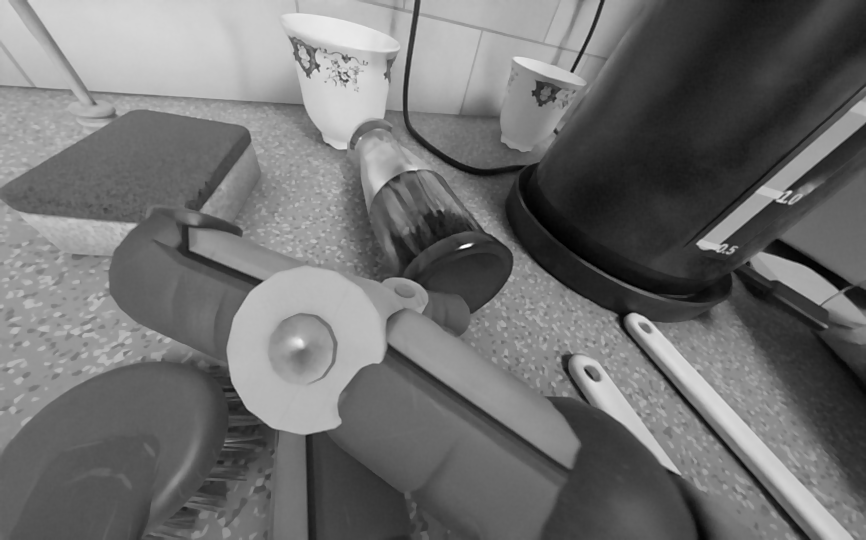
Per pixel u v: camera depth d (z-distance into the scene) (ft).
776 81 0.340
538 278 0.601
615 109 0.475
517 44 1.082
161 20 0.668
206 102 0.801
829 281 0.904
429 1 0.863
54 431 0.197
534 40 1.099
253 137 0.730
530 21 1.038
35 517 0.168
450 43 0.978
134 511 0.182
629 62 0.455
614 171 0.489
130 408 0.215
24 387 0.299
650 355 0.512
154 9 0.652
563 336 0.508
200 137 0.498
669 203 0.454
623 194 0.488
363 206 0.636
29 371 0.309
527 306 0.539
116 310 0.371
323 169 0.702
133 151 0.434
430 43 0.951
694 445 0.422
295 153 0.723
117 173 0.395
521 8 0.991
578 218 0.561
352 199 0.645
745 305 0.705
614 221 0.512
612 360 0.496
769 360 0.586
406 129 0.983
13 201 0.334
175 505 0.203
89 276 0.394
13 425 0.278
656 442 0.384
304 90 0.663
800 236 0.895
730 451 0.428
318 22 0.696
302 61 0.605
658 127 0.428
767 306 0.724
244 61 0.786
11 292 0.358
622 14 1.177
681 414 0.453
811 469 0.437
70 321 0.351
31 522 0.166
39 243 0.410
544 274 0.614
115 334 0.352
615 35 1.240
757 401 0.505
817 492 0.414
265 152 0.696
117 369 0.229
